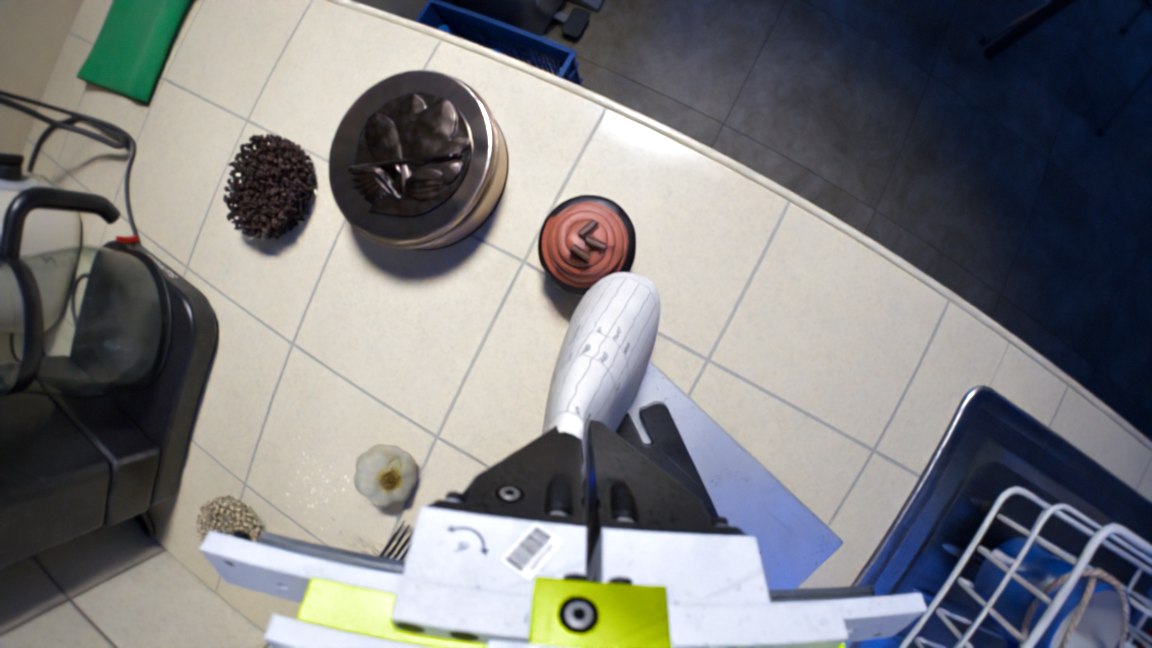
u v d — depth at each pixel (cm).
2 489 21.9
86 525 29.5
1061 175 109.9
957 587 33.7
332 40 37.1
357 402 37.9
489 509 12.4
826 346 34.1
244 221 35.5
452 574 10.5
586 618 9.0
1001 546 30.4
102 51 39.0
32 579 28.2
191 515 40.7
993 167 112.6
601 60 123.2
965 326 32.8
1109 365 109.9
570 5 123.4
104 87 39.6
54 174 41.8
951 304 32.8
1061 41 107.2
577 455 15.8
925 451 33.4
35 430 27.8
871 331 33.6
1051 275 111.7
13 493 22.5
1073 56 106.9
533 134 35.7
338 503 38.6
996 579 28.6
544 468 14.7
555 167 35.6
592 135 35.2
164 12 36.7
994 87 111.2
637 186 35.0
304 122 37.6
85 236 41.2
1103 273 109.2
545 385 36.3
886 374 33.6
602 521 12.6
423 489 37.6
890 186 116.5
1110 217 108.1
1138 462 30.9
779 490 33.6
